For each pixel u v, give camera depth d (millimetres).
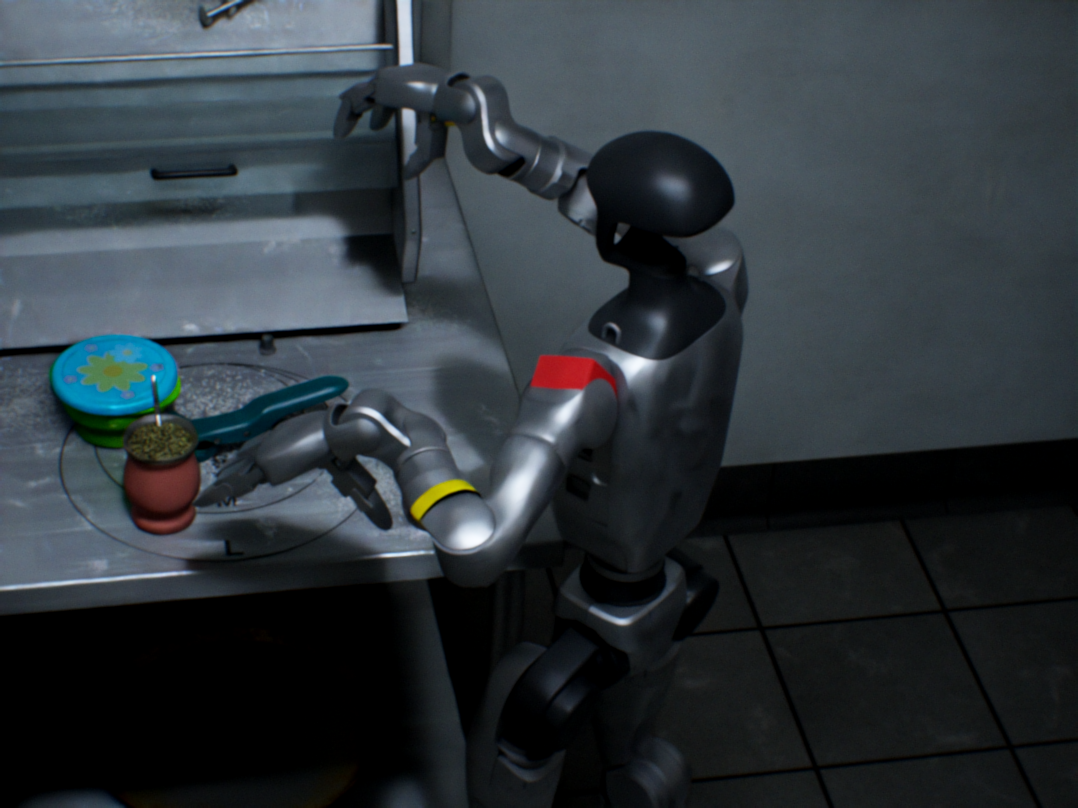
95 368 2747
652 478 2483
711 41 3399
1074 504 4066
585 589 2669
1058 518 4035
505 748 2711
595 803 3461
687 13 3363
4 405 2808
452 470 2326
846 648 3752
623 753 2970
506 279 3578
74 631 3347
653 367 2408
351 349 2937
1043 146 3628
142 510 2625
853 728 3614
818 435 3889
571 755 3533
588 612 2651
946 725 3632
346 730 3227
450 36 3308
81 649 3320
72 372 2738
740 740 3580
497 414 2855
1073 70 3554
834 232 3647
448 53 3322
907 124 3553
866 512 4003
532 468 2315
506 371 2922
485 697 2674
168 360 2767
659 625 2681
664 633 2700
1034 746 3608
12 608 2582
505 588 2753
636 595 2651
